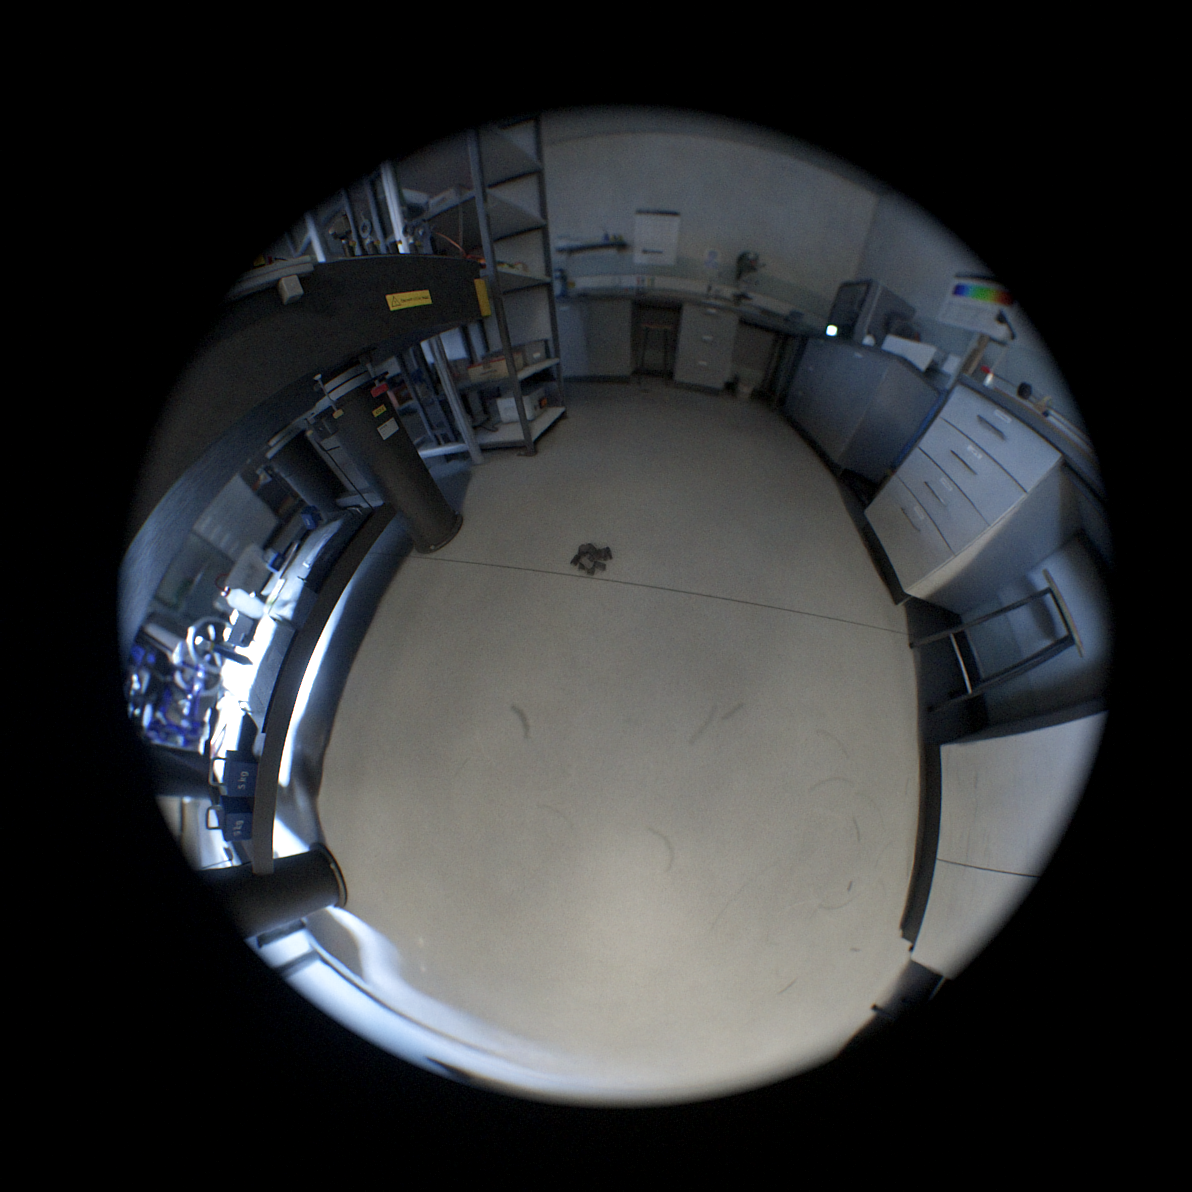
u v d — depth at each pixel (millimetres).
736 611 661
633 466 1012
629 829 401
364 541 483
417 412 2080
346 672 528
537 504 878
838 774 418
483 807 406
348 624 615
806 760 451
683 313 1150
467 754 465
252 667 229
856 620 646
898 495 591
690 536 797
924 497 460
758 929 230
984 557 283
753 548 782
